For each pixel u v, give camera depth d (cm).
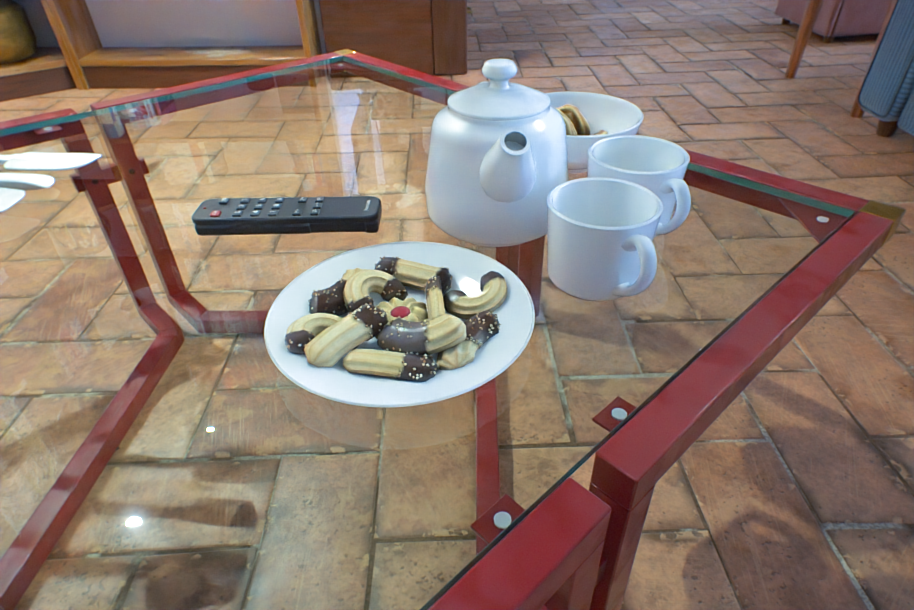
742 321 45.6
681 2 329.1
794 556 69.8
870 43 248.9
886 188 144.4
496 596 28.9
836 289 52.3
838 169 153.6
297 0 202.5
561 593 35.1
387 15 216.0
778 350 46.3
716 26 282.4
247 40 227.8
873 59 164.6
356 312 42.5
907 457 80.9
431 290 45.2
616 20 298.5
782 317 45.9
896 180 147.6
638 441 36.4
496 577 29.7
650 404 38.8
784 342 46.6
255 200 59.5
